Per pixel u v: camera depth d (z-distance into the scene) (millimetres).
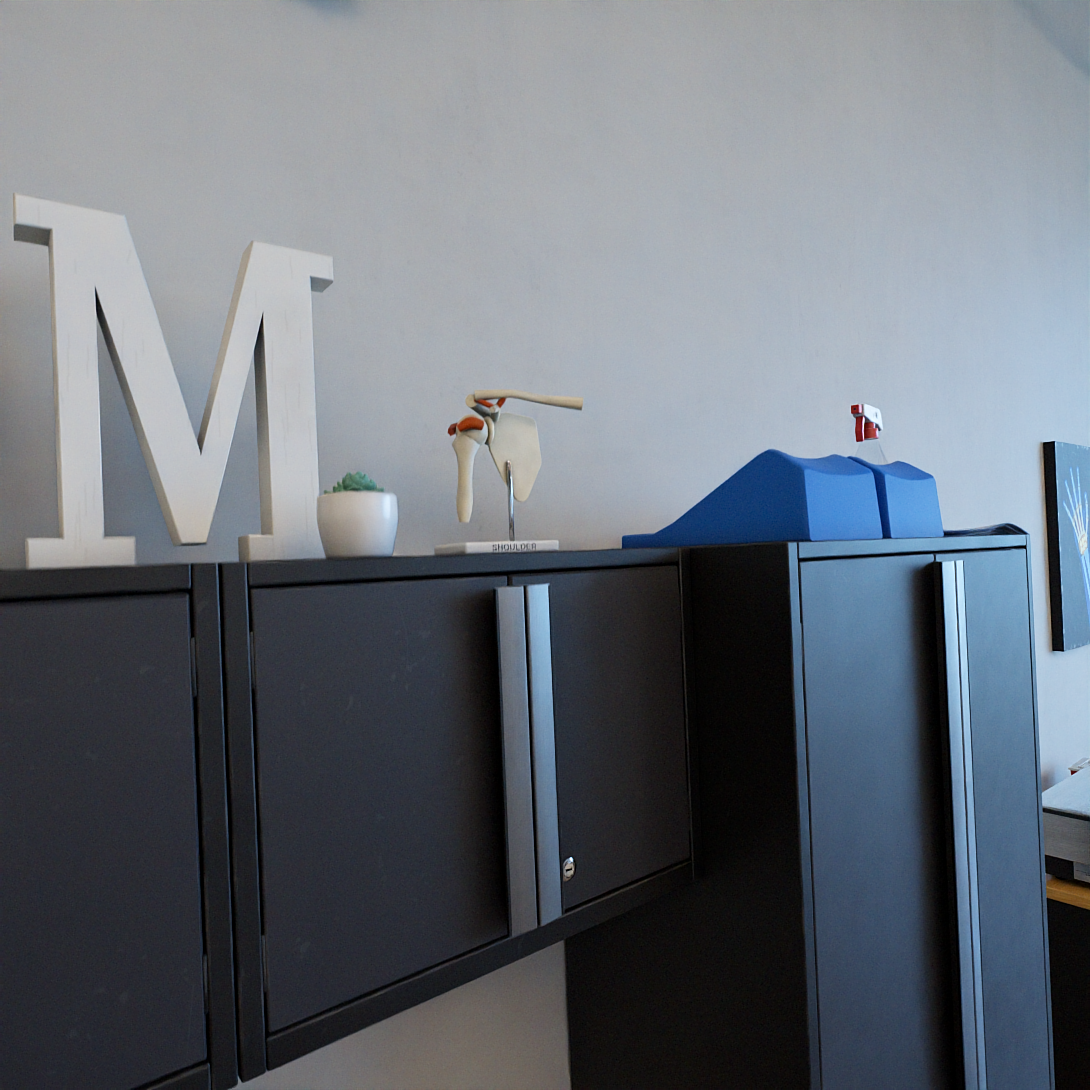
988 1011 1216
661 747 985
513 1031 1214
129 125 910
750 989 976
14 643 562
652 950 1112
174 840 625
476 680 812
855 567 1008
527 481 1008
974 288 2375
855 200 1946
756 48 1700
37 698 570
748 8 1686
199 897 637
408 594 765
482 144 1229
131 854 606
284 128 1027
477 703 812
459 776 795
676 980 1076
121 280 748
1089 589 2836
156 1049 612
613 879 926
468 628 808
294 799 687
